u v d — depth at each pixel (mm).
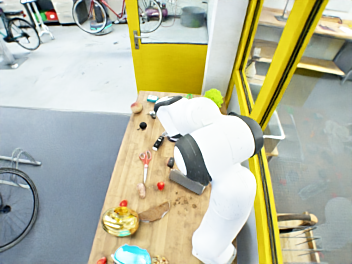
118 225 789
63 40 4023
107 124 2403
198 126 471
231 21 1297
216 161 397
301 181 1933
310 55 3378
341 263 1420
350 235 1560
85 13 4684
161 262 807
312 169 2025
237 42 1418
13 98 2742
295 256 1431
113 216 827
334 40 3067
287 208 1751
